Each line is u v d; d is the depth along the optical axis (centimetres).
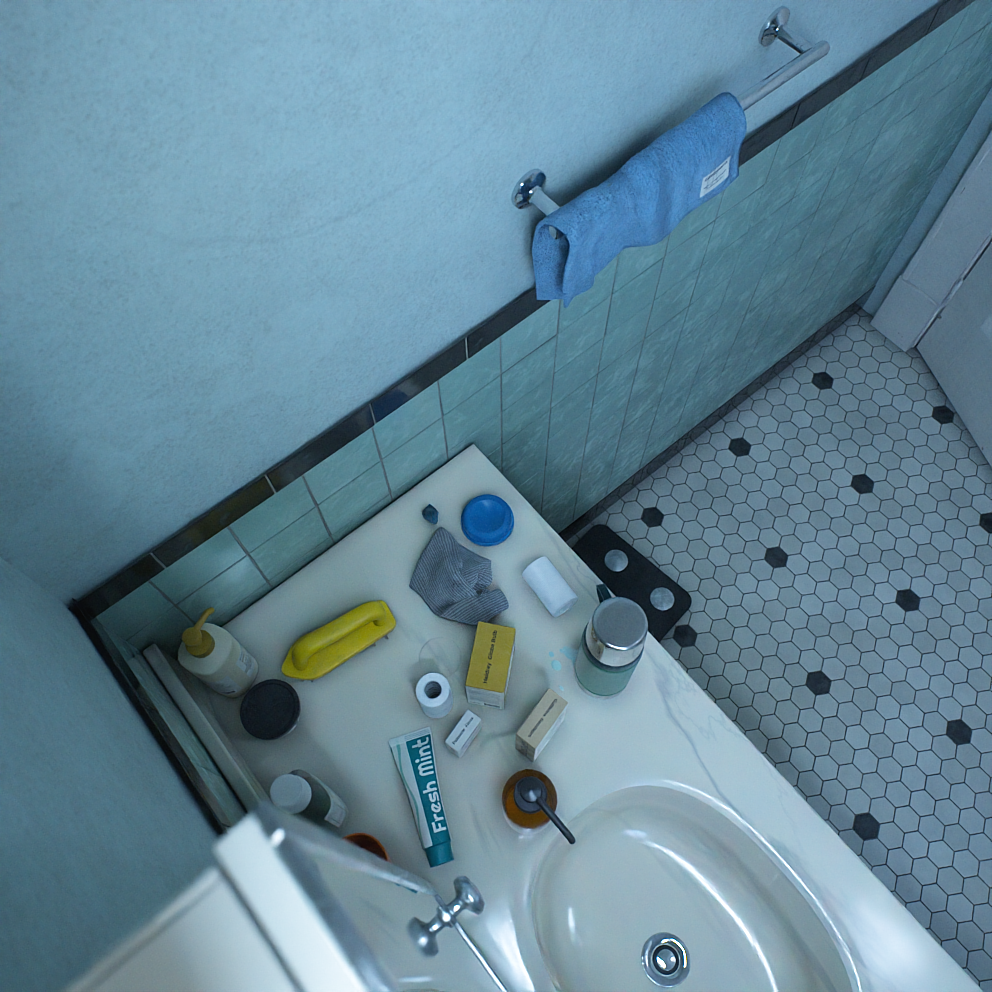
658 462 225.1
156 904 60.6
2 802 49.3
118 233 69.4
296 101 71.6
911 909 186.5
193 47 62.5
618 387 166.4
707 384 204.0
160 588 109.6
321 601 128.5
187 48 62.3
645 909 124.9
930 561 218.4
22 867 46.1
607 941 123.2
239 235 77.7
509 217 103.2
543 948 116.0
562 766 118.4
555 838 116.2
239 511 107.9
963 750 199.7
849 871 112.7
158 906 60.7
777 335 213.1
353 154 79.8
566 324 131.7
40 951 42.0
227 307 83.0
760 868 118.5
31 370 73.4
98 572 100.0
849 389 239.1
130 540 99.6
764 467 229.7
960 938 184.1
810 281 198.9
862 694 205.1
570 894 125.0
